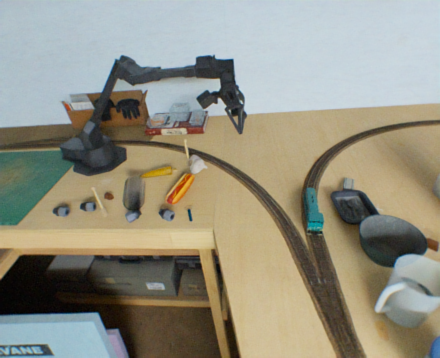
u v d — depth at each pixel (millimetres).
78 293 1663
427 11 1004
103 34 1139
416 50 1086
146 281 1505
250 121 1236
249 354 473
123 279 1508
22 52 1211
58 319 1025
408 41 1069
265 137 1100
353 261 602
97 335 1039
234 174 904
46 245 830
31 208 863
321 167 885
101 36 1144
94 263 1585
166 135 1202
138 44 1153
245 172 916
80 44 1171
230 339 1460
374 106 1239
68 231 778
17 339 1068
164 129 1184
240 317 526
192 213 777
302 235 675
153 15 1081
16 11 1111
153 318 1593
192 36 1117
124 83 1263
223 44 1127
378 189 785
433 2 986
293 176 873
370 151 946
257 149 1030
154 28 1110
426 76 1143
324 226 692
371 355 455
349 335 477
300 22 1057
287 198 791
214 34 1106
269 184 851
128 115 1255
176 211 791
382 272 574
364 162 898
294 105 1265
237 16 1061
